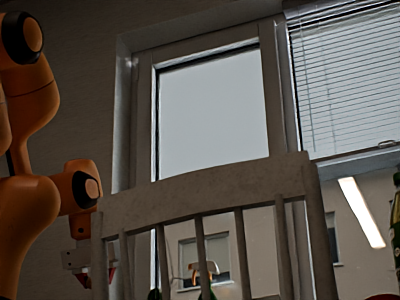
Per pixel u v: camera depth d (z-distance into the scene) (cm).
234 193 121.9
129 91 297.4
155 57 298.2
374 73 258.1
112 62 291.6
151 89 291.7
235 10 287.2
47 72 165.8
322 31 272.6
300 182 119.4
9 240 143.0
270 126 264.5
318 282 112.5
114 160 271.4
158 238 124.9
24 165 175.0
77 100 289.2
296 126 263.5
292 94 270.0
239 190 121.9
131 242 266.1
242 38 286.8
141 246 261.3
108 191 264.5
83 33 304.5
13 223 143.7
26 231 145.1
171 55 295.7
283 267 115.5
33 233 146.6
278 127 263.1
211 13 288.3
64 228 264.2
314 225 115.5
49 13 317.1
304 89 264.0
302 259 240.4
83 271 184.2
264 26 285.6
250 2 283.7
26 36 150.8
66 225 264.4
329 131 252.9
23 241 145.1
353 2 278.5
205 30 296.6
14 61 152.7
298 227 245.8
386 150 243.8
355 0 277.7
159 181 128.7
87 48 299.8
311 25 277.6
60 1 318.0
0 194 145.9
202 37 297.1
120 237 127.6
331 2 278.3
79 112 286.1
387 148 242.7
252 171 122.8
